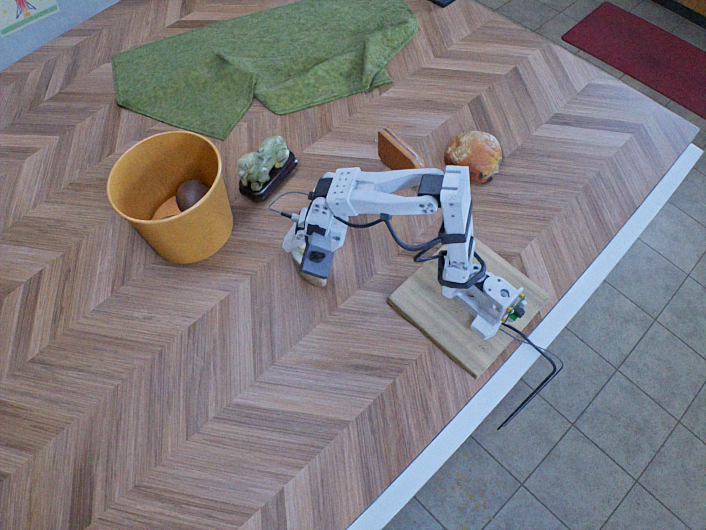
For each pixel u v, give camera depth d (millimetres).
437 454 669
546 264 802
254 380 731
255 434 692
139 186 828
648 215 843
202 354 755
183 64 1096
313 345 754
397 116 982
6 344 777
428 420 690
